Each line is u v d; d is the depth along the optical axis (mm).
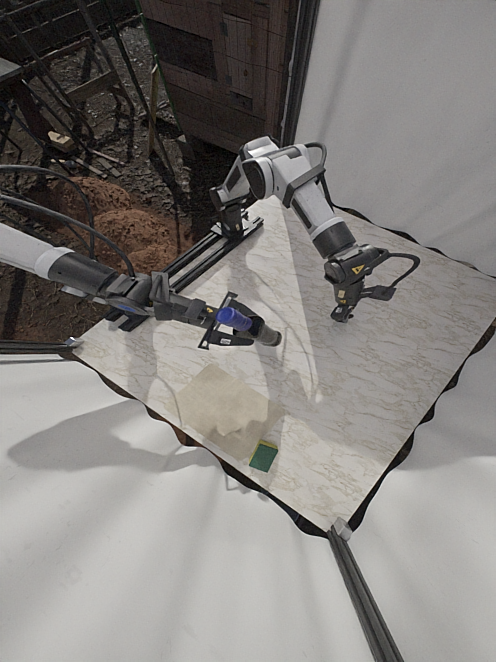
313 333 545
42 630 156
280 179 257
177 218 1677
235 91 1187
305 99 460
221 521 331
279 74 1024
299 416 486
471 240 540
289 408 492
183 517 287
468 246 554
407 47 333
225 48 1034
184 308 217
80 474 268
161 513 276
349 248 265
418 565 308
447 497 350
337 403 495
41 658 143
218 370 514
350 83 401
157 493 312
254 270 599
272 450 443
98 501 251
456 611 252
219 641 200
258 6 860
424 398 499
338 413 489
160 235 1580
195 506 315
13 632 149
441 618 257
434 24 300
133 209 1682
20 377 361
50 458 265
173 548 245
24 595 164
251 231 602
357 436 474
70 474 264
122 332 545
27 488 228
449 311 564
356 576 328
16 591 162
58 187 1614
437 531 319
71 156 1874
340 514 432
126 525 252
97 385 483
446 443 403
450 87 349
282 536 363
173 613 198
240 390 500
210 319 271
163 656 172
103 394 467
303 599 283
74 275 196
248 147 274
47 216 1674
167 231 1631
